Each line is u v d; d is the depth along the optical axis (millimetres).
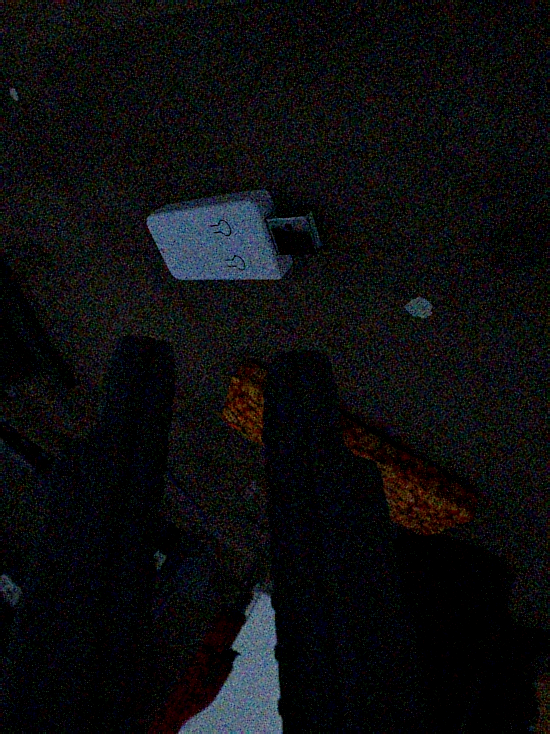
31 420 553
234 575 632
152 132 120
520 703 223
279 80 92
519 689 234
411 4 67
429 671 163
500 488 161
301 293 141
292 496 59
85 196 157
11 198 185
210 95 103
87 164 143
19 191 177
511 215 89
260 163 112
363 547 53
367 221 110
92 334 244
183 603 628
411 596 195
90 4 935
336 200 110
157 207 143
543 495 151
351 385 162
